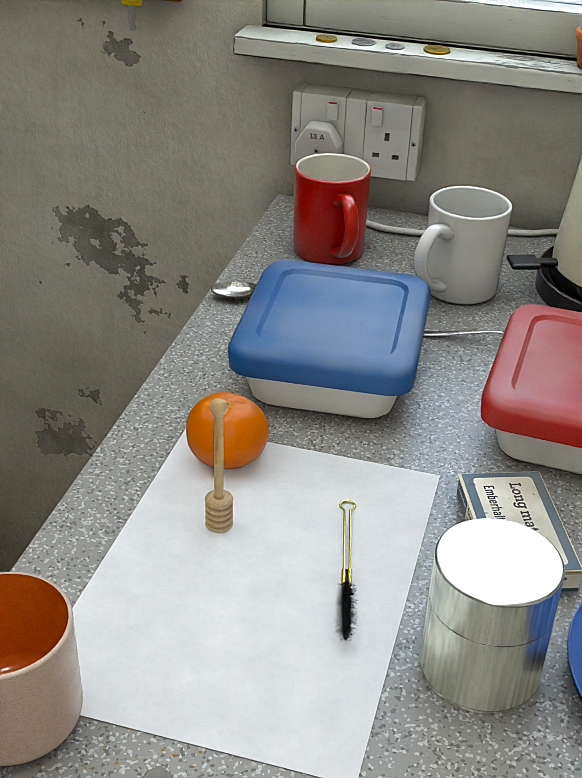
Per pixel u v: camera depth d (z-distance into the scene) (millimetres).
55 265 1456
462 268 1057
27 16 1277
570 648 677
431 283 1057
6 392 1599
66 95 1318
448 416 920
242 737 635
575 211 1047
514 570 630
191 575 747
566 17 1136
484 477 819
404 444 884
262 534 785
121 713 646
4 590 634
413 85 1201
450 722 650
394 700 663
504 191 1238
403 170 1218
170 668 677
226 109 1274
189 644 694
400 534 790
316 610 723
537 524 775
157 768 557
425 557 771
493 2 1155
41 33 1284
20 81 1324
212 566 755
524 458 861
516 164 1218
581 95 1160
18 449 1655
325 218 1111
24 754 602
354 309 946
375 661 687
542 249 1196
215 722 643
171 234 1383
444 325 1048
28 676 572
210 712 649
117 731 636
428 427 905
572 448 835
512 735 644
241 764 620
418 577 754
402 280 987
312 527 793
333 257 1136
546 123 1185
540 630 627
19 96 1336
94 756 621
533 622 618
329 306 949
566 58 1148
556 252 1086
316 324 922
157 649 689
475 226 1031
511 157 1215
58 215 1412
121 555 761
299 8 1204
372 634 707
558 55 1156
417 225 1237
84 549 766
